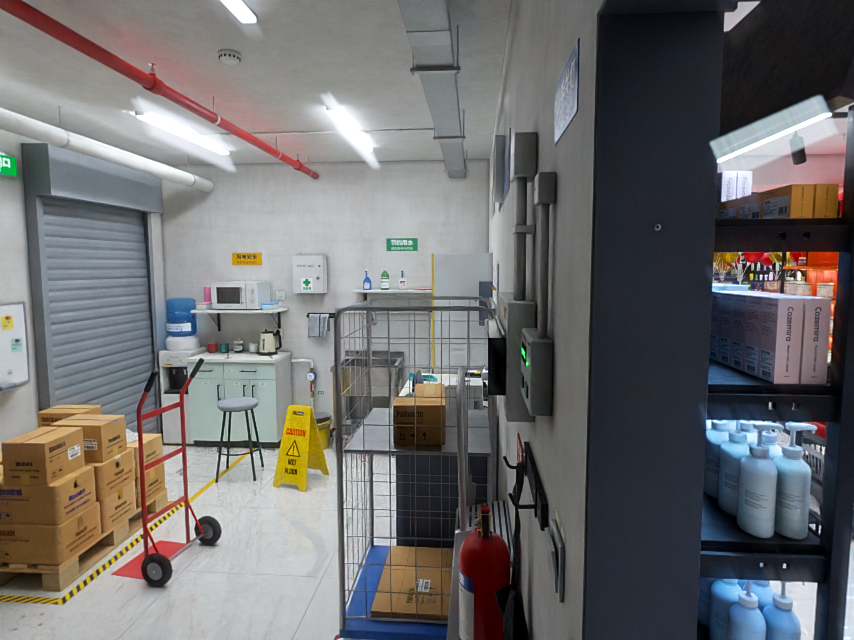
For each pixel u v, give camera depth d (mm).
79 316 4163
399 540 2993
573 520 705
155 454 3663
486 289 3623
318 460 4368
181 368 5191
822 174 4937
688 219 590
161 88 2556
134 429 4790
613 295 604
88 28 2242
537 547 1102
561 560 771
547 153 978
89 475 3040
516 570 1196
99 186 4145
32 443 2793
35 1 2013
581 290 659
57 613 2652
